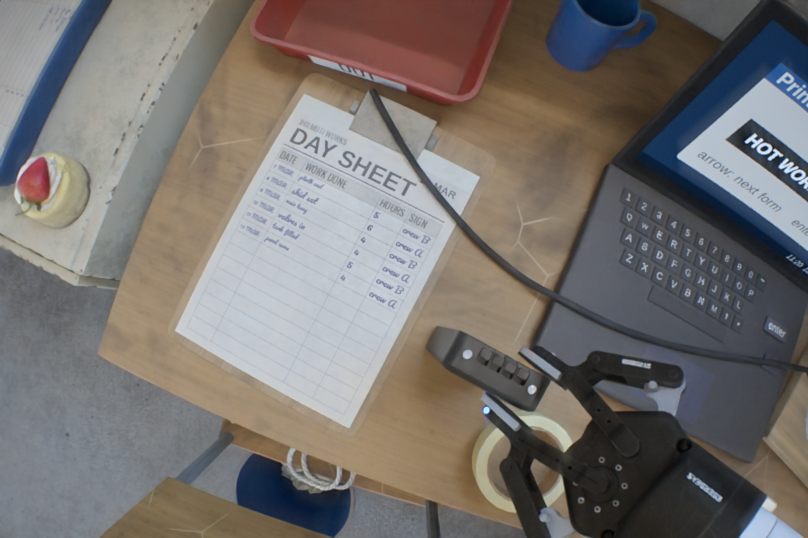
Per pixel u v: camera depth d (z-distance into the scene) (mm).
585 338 408
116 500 1151
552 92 436
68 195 369
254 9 438
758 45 232
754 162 317
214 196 430
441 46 433
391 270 424
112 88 404
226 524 467
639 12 346
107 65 405
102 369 1165
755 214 364
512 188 432
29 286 1173
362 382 420
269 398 423
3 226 398
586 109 436
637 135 366
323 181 427
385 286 423
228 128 433
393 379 424
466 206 428
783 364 397
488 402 281
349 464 421
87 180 393
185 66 425
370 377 420
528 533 222
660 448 200
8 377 1162
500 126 434
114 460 1156
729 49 248
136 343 424
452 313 427
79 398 1162
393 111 419
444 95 384
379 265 424
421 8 435
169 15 407
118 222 429
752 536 142
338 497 1055
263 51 436
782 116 265
